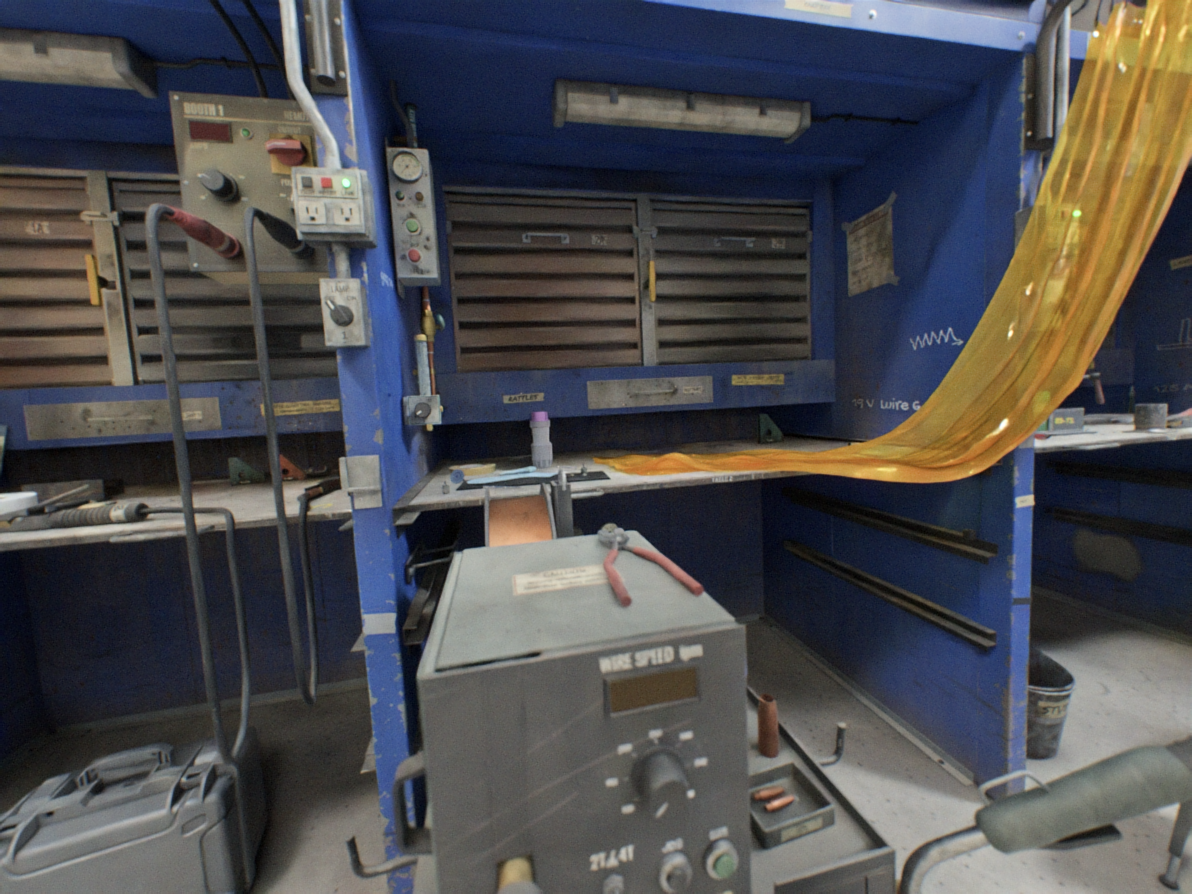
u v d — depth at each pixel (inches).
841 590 62.58
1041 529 85.71
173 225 44.84
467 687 11.91
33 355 43.36
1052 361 49.19
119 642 61.72
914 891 17.63
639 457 54.08
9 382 43.01
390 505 30.43
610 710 12.69
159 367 45.41
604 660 12.65
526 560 19.86
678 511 77.32
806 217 58.90
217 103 30.84
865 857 16.06
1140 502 72.12
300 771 52.39
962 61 38.42
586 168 52.07
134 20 30.40
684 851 13.59
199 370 46.13
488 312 51.55
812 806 18.67
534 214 51.86
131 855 33.70
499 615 14.72
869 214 53.84
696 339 57.13
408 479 37.52
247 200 31.58
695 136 47.35
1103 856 38.46
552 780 12.58
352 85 28.11
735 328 57.92
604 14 31.89
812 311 59.76
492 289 51.47
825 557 64.03
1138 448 71.93
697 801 13.57
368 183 27.09
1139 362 71.17
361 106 29.94
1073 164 58.03
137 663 62.33
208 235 28.63
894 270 51.05
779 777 20.00
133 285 44.50
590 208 53.25
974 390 43.37
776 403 59.12
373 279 30.00
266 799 48.77
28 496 34.31
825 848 17.04
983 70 39.67
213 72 35.26
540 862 12.67
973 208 42.36
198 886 35.37
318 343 48.20
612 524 45.96
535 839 12.59
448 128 43.81
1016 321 39.37
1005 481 41.09
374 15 30.99
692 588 15.38
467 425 69.20
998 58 38.29
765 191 56.79
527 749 12.37
